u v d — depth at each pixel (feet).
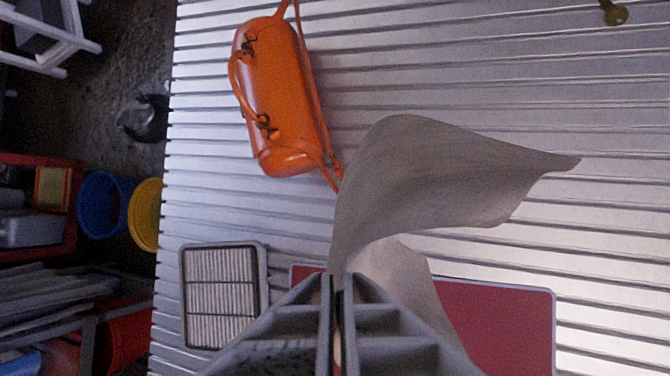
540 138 1.666
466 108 1.833
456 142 0.555
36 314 3.535
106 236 4.953
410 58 1.912
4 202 6.406
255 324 0.258
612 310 1.539
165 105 5.233
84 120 6.570
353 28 2.044
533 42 1.693
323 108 2.140
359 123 2.007
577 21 1.628
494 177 0.318
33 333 3.301
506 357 1.675
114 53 6.329
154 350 2.521
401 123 0.642
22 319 3.426
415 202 0.305
